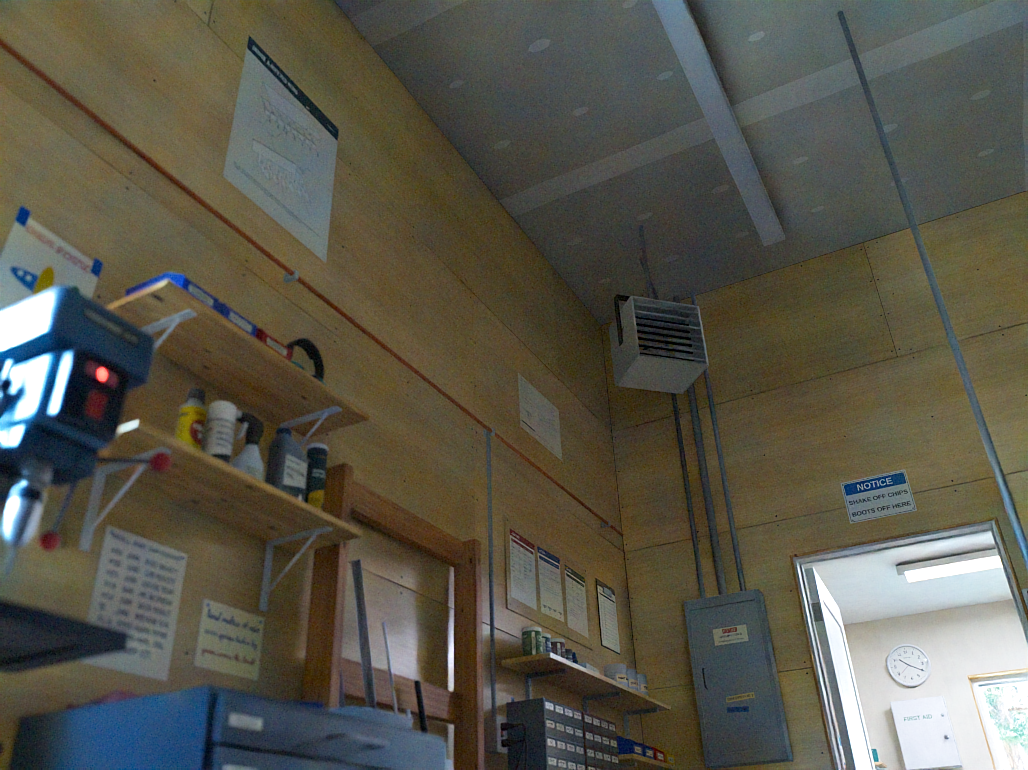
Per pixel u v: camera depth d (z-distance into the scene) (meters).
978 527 3.922
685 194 4.422
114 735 1.419
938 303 2.794
